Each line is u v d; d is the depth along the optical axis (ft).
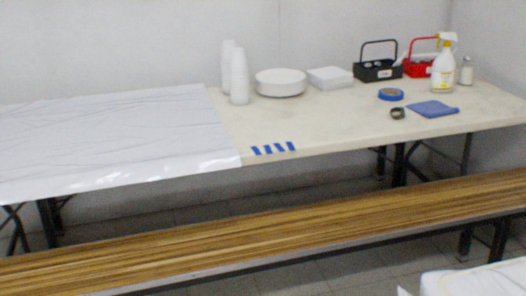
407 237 5.958
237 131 6.081
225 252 5.506
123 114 6.633
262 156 5.568
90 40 7.268
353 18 8.300
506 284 3.529
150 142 5.819
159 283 5.133
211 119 6.421
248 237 5.748
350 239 5.680
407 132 6.004
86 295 4.940
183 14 7.482
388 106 6.743
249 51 8.038
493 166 8.210
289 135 5.948
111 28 7.277
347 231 5.820
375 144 5.947
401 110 6.345
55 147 5.747
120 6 7.178
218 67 8.009
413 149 8.697
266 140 5.833
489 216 6.121
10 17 6.836
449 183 6.774
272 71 7.532
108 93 7.279
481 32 8.019
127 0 7.169
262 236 5.760
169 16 7.436
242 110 6.706
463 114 6.443
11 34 6.934
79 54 7.311
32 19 6.925
